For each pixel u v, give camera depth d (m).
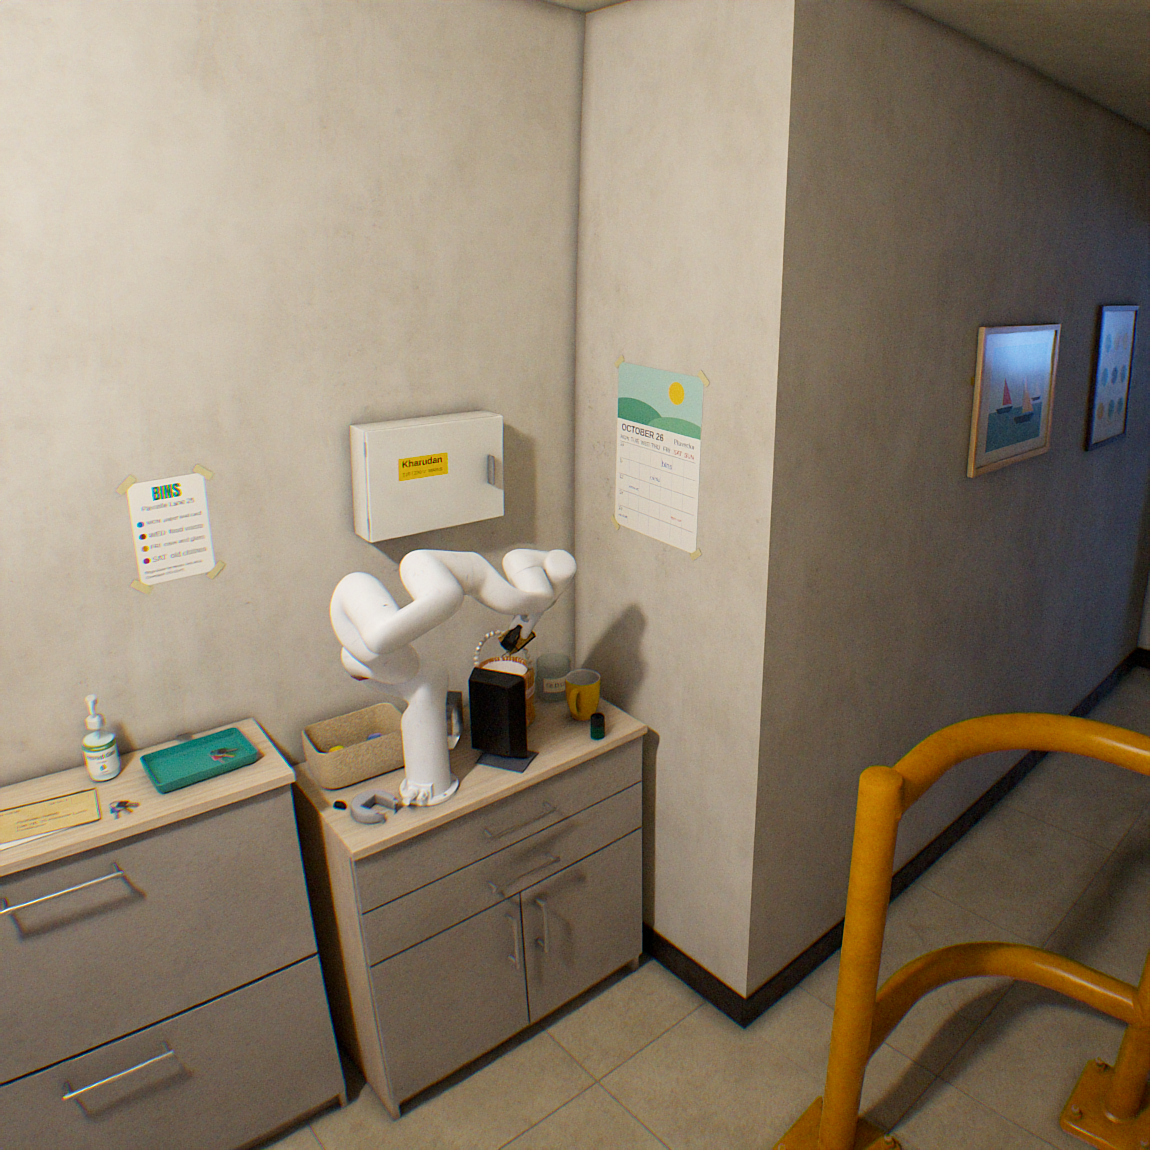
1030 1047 1.968
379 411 1.855
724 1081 1.866
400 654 1.576
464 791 1.752
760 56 1.729
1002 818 2.977
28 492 1.347
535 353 2.146
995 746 1.711
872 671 2.236
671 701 2.105
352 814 1.619
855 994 1.524
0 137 1.239
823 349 1.879
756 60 1.737
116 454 1.457
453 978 1.736
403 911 1.626
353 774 1.722
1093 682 3.755
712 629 1.978
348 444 1.810
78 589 1.426
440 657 2.048
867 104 1.880
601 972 2.090
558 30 2.052
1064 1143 1.680
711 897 2.078
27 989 1.171
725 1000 2.070
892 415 2.127
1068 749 1.718
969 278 2.329
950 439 2.370
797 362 1.818
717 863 2.048
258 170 1.586
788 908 2.111
